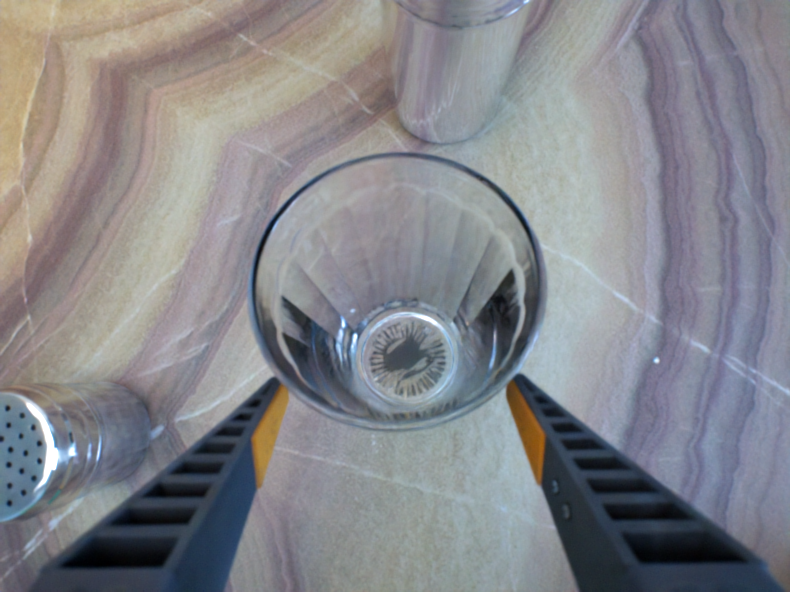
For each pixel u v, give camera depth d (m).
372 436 0.283
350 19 0.317
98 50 0.322
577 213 0.294
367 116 0.308
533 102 0.304
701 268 0.287
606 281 0.289
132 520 0.100
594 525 0.094
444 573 0.272
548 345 0.285
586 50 0.307
